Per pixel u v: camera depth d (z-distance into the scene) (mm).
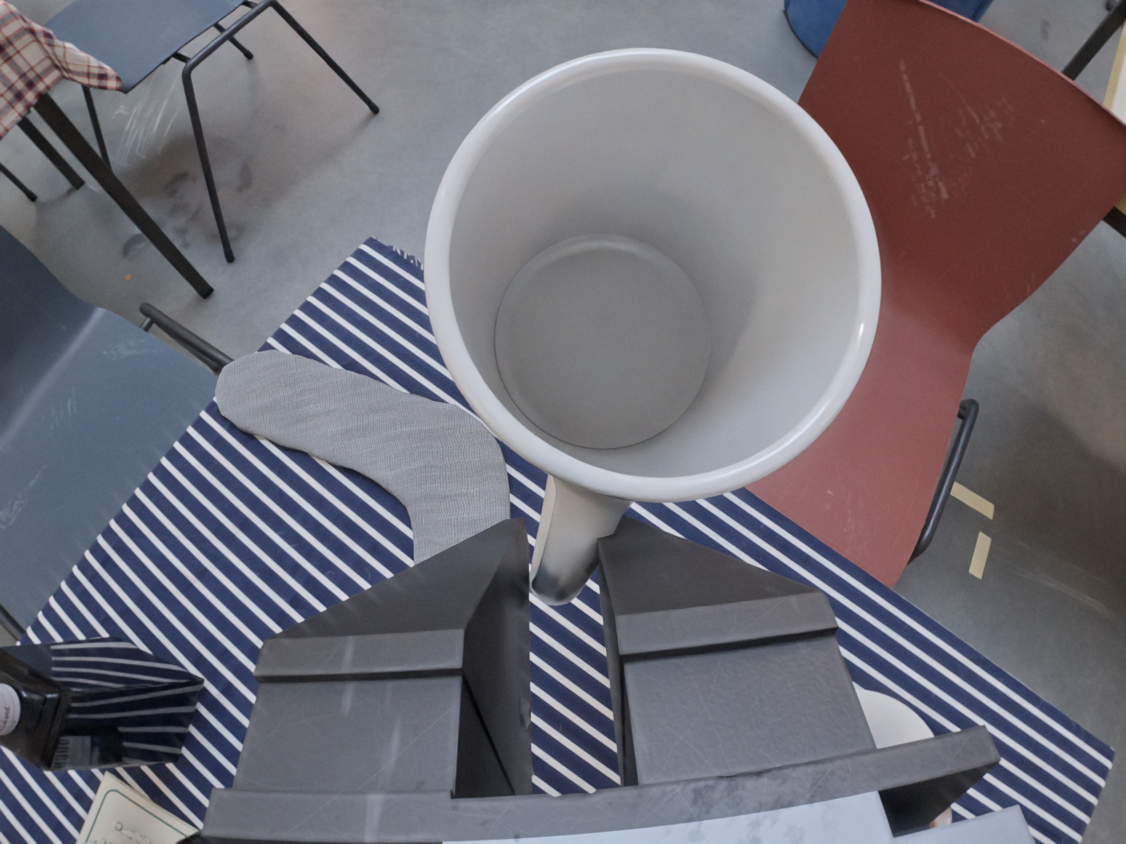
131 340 767
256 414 420
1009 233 667
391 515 410
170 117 1476
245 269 1318
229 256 1306
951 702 380
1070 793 357
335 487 415
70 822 329
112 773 343
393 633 70
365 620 76
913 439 757
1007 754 367
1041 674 1083
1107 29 914
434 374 444
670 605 71
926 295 790
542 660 384
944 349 802
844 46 617
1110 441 1258
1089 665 1088
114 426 728
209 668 371
